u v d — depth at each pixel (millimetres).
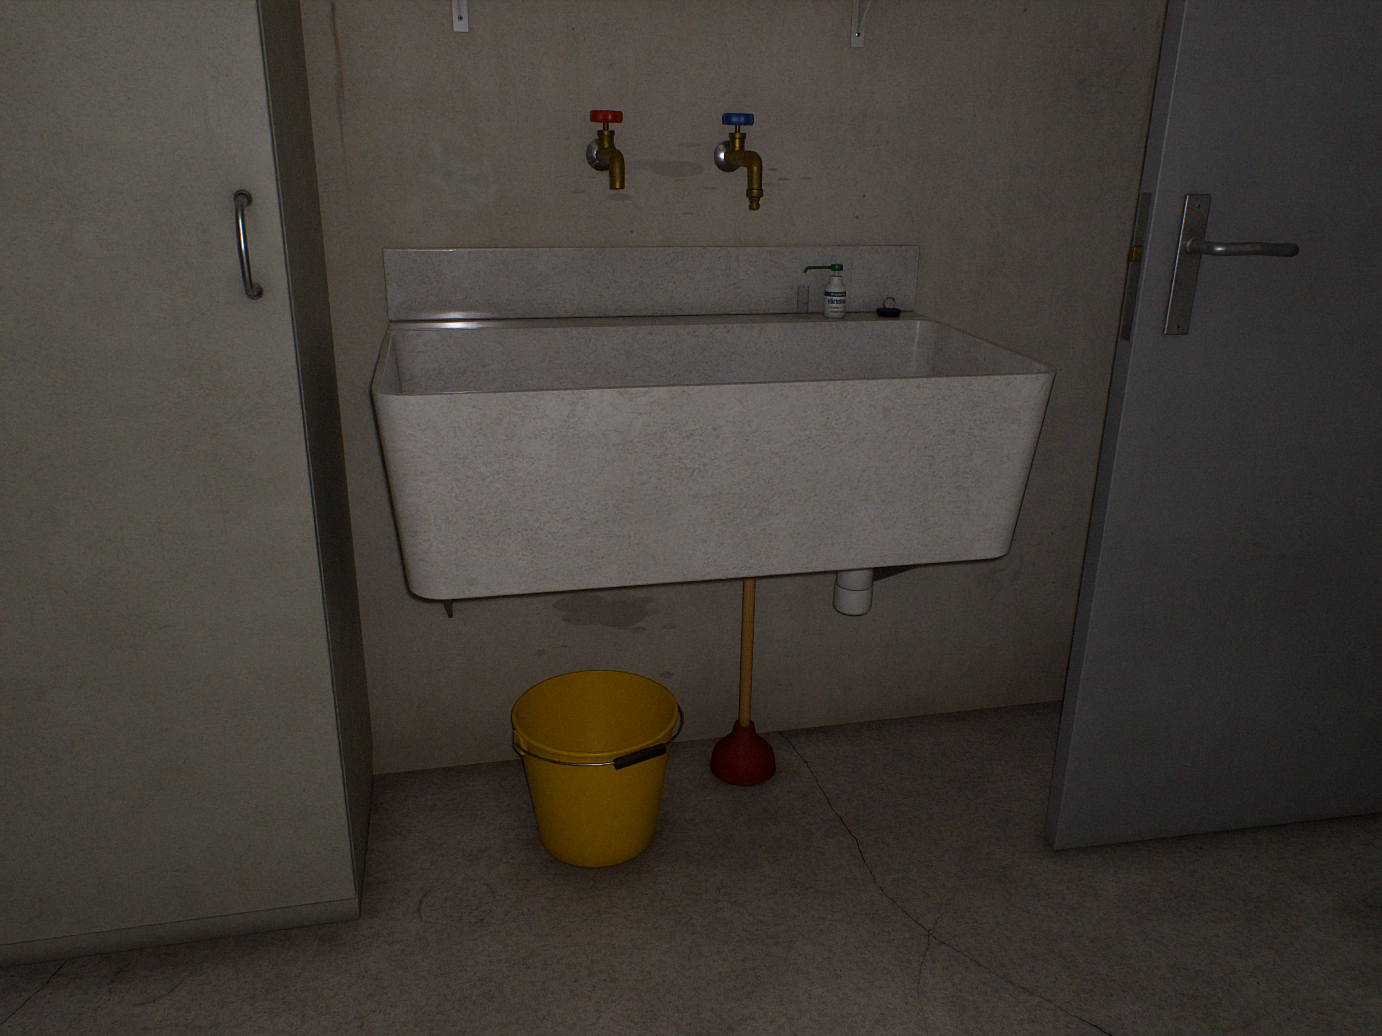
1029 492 2203
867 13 1814
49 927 1541
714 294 1903
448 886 1778
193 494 1385
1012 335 2076
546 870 1821
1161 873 1844
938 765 2146
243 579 1437
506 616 2031
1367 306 1633
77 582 1389
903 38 1841
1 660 1400
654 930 1690
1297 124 1512
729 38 1777
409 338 1718
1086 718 1795
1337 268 1601
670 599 2098
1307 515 1743
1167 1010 1555
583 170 1794
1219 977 1618
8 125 1205
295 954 1627
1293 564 1771
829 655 2225
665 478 1434
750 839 1911
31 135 1214
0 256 1246
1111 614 1734
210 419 1359
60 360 1297
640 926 1698
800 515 1505
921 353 1917
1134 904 1768
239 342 1337
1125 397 1606
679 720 2195
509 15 1691
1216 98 1476
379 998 1548
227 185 1275
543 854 1861
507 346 1759
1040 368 1562
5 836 1481
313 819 1579
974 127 1922
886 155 1902
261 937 1659
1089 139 1978
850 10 1806
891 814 1989
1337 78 1501
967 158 1938
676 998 1559
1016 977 1610
